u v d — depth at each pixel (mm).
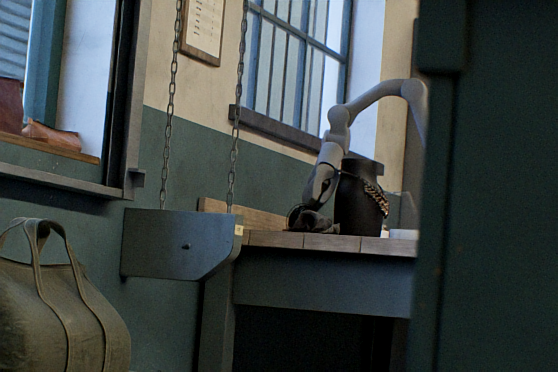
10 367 2447
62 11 3402
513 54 885
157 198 3638
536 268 870
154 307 3661
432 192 902
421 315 900
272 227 4293
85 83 3386
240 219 3387
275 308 4425
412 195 5538
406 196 5548
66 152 3213
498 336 877
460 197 893
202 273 3383
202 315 3868
